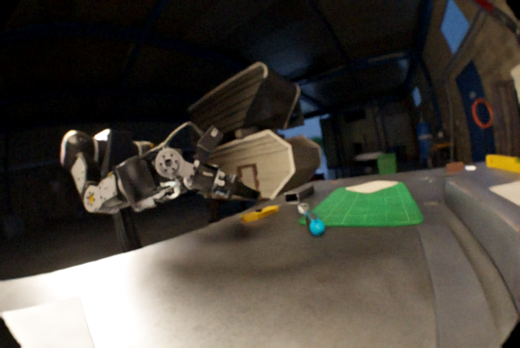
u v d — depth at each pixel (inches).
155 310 5.73
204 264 10.70
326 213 17.49
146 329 4.34
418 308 3.36
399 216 11.68
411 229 9.16
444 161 127.19
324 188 32.55
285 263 9.75
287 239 13.28
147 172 11.91
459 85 81.15
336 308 5.23
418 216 10.34
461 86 78.10
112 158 16.78
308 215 14.70
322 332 4.20
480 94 52.13
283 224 17.01
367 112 424.14
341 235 11.87
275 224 17.42
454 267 3.71
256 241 13.85
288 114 126.50
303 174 102.52
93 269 8.42
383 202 16.28
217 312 6.01
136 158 11.45
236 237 15.33
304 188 27.36
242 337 4.52
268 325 5.06
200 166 12.89
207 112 123.25
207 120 124.06
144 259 11.36
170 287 7.86
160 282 8.30
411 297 4.07
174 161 11.75
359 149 486.74
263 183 97.07
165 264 10.70
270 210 21.39
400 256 6.99
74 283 5.81
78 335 2.12
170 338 4.15
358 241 10.26
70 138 11.16
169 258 11.72
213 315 5.80
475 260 3.26
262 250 12.04
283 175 86.60
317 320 4.86
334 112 486.04
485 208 3.82
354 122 453.00
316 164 108.40
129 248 17.92
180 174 11.88
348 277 7.00
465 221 6.08
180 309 6.07
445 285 3.25
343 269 7.78
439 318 2.17
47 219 131.98
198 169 12.69
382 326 3.48
